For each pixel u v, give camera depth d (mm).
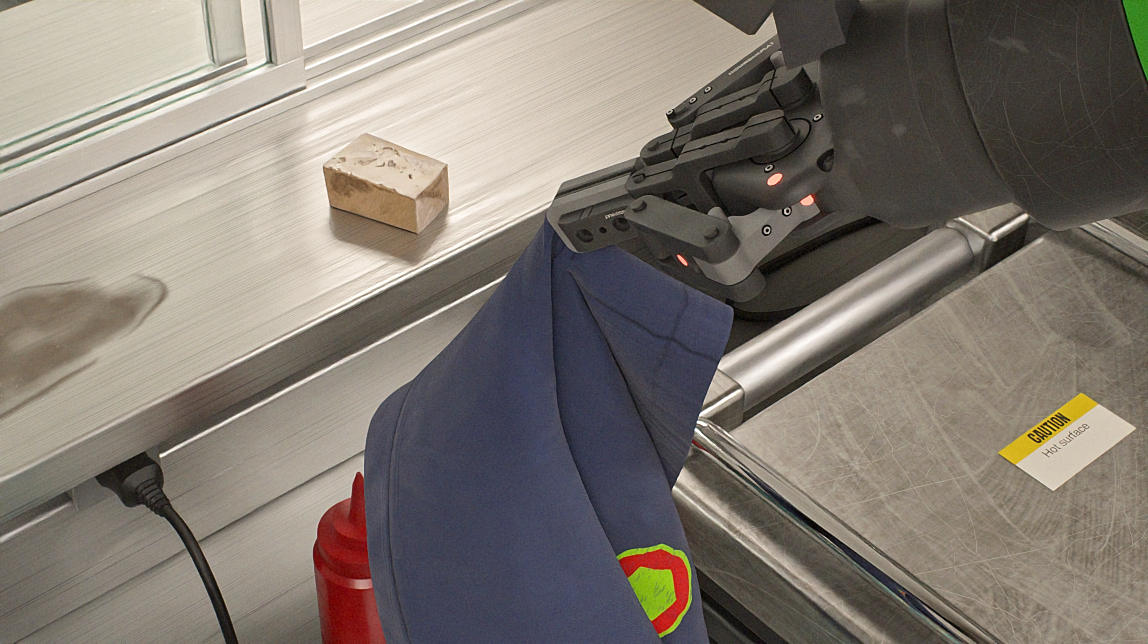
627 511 720
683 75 1147
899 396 933
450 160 1070
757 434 909
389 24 1186
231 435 1119
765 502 863
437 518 699
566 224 628
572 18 1198
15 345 934
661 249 597
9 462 869
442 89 1128
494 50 1165
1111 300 998
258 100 1093
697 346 654
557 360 685
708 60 1161
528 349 657
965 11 504
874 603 825
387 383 1197
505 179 1056
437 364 707
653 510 725
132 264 988
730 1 520
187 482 1114
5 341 936
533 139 1088
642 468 713
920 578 837
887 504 873
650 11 1207
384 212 1015
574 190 638
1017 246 1060
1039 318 984
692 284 1365
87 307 958
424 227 1017
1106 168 499
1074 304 994
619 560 734
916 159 533
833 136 543
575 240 633
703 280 575
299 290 974
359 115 1104
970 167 529
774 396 1270
